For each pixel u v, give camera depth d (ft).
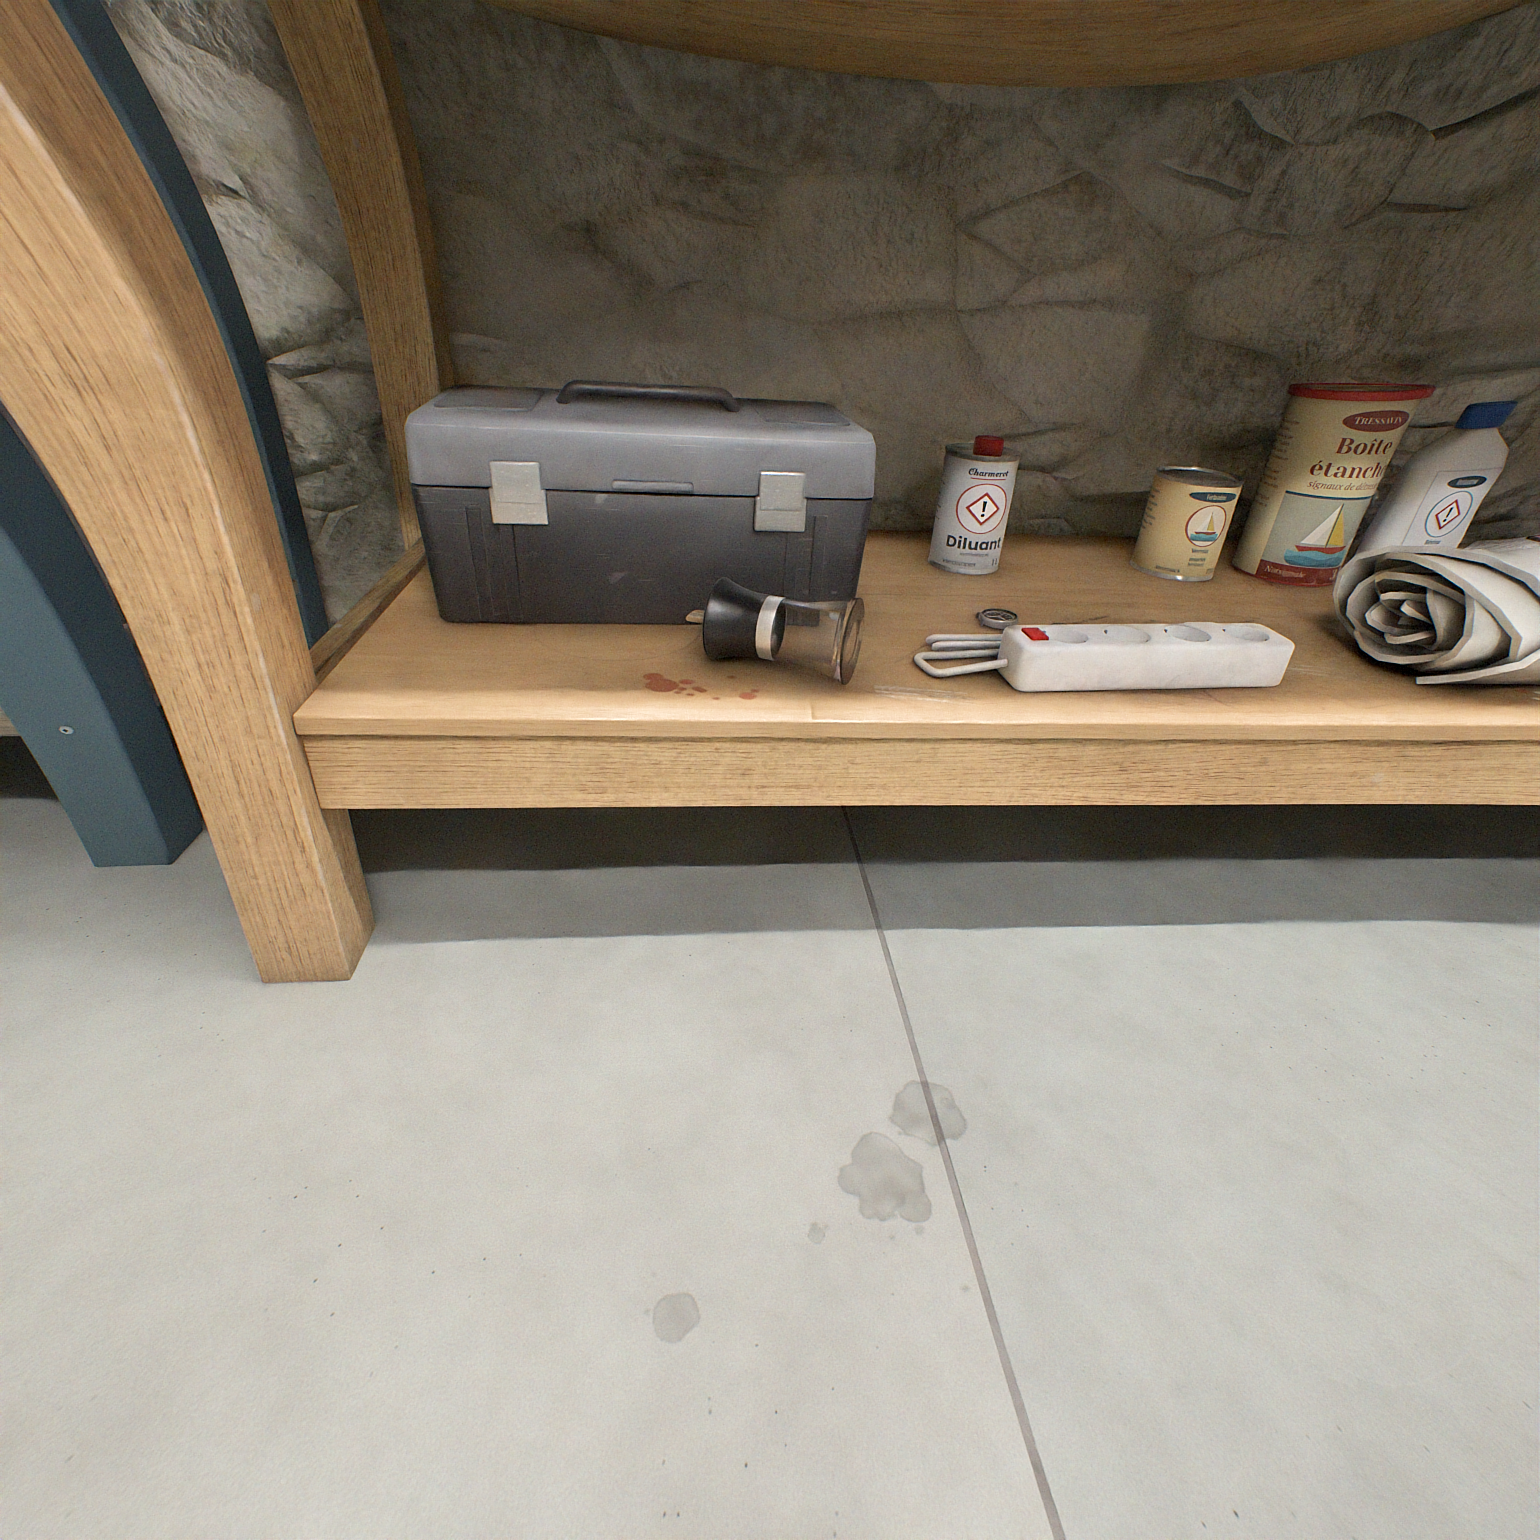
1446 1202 1.998
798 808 3.200
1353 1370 1.694
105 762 2.494
